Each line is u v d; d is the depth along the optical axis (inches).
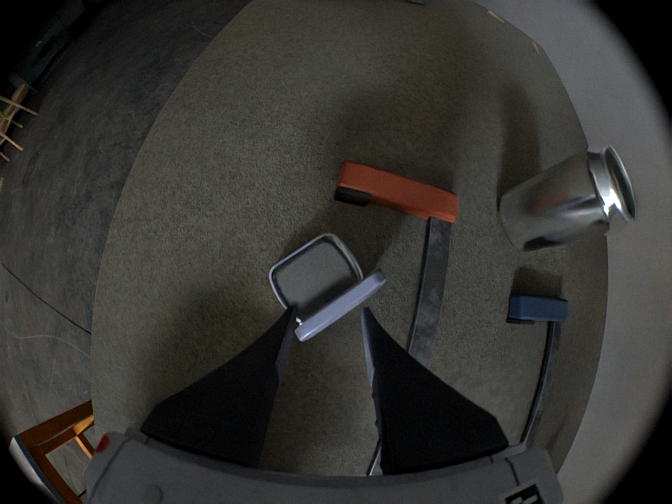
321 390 6.03
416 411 2.52
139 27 30.51
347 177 6.16
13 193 21.84
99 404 5.00
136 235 6.04
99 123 26.42
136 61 28.83
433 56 8.38
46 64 22.17
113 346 5.46
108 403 5.09
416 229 6.92
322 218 6.67
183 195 6.36
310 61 7.52
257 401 2.75
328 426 5.89
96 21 30.62
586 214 3.69
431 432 2.17
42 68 21.53
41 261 22.16
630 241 6.69
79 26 30.02
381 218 6.85
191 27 31.09
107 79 27.72
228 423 2.32
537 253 7.42
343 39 7.92
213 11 32.35
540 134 8.60
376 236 6.76
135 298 5.79
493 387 6.51
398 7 9.04
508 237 6.88
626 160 6.48
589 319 7.50
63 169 24.60
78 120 25.98
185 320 5.91
